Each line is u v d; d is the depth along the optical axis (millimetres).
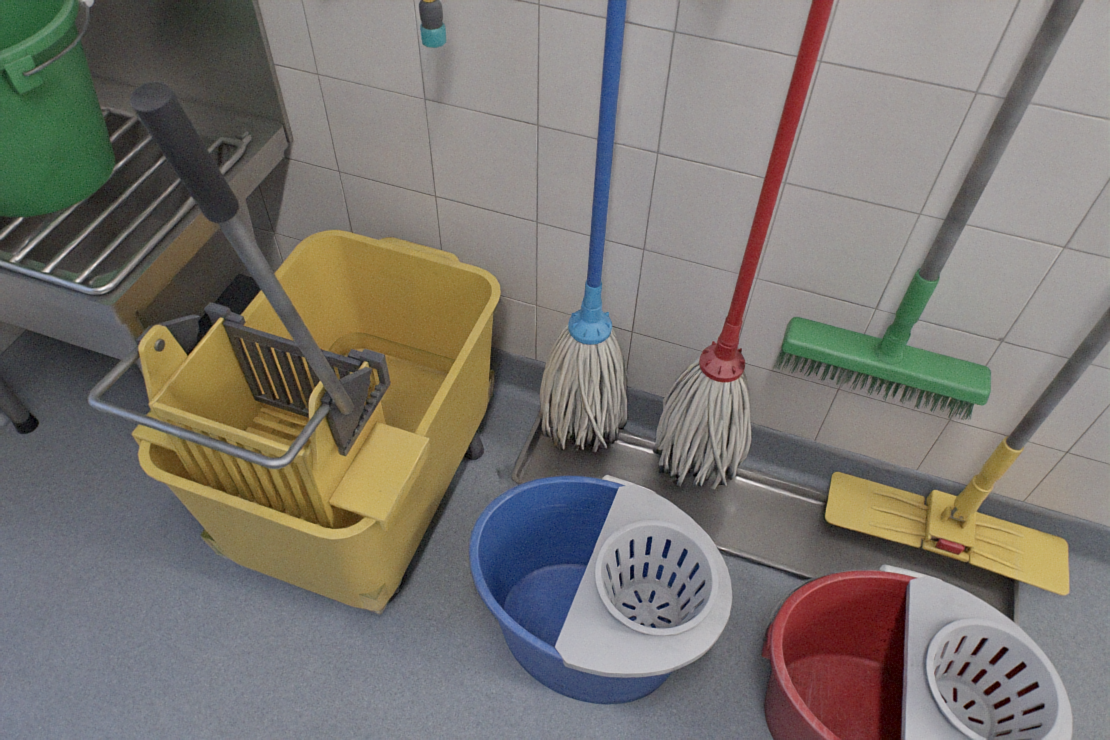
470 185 1362
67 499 1557
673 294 1385
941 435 1414
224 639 1398
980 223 1100
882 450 1492
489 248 1455
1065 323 1168
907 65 983
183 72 1378
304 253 1410
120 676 1357
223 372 1172
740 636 1419
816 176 1133
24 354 1674
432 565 1489
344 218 1528
